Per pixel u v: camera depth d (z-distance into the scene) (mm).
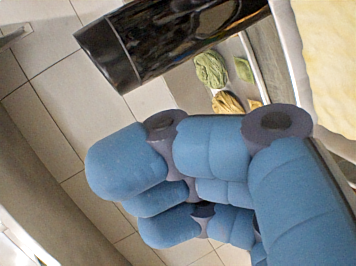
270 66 354
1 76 558
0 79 559
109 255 726
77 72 618
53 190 630
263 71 380
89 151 50
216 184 57
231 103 517
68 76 614
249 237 60
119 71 212
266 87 399
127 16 205
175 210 65
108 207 764
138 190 51
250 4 228
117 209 776
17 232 408
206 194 59
